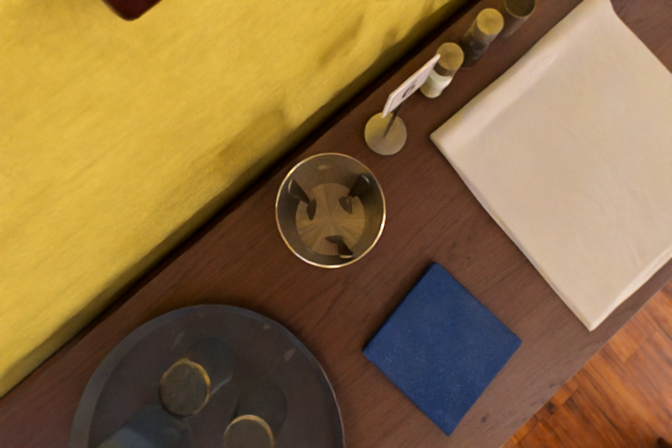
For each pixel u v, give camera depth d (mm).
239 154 454
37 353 518
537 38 522
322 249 483
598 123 505
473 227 492
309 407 461
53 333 498
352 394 467
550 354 474
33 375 562
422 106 510
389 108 358
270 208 493
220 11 234
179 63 246
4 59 163
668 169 498
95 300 512
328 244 484
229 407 461
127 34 198
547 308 481
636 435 1316
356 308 479
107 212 338
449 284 472
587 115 506
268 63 328
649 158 500
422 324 466
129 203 354
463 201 496
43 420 461
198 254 485
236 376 465
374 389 468
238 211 492
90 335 473
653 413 1324
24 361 506
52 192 260
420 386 458
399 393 468
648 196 494
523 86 506
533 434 1314
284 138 528
